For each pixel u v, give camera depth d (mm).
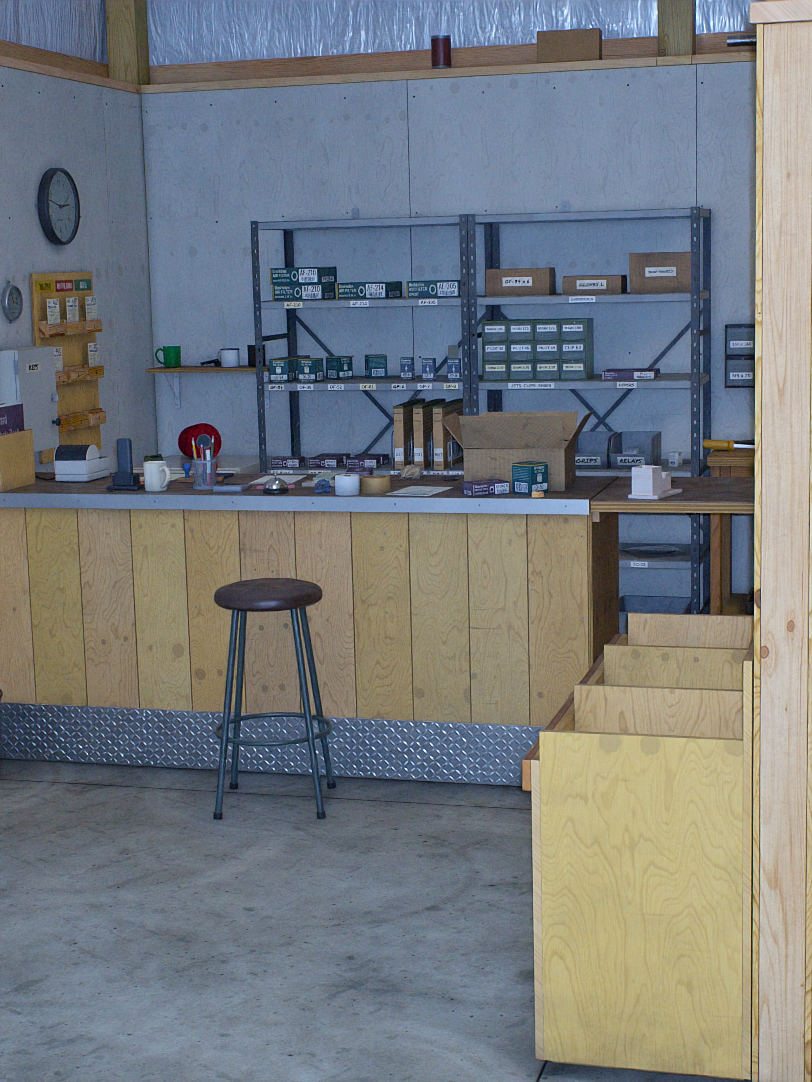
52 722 6172
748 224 7326
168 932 4583
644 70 7340
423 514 5705
